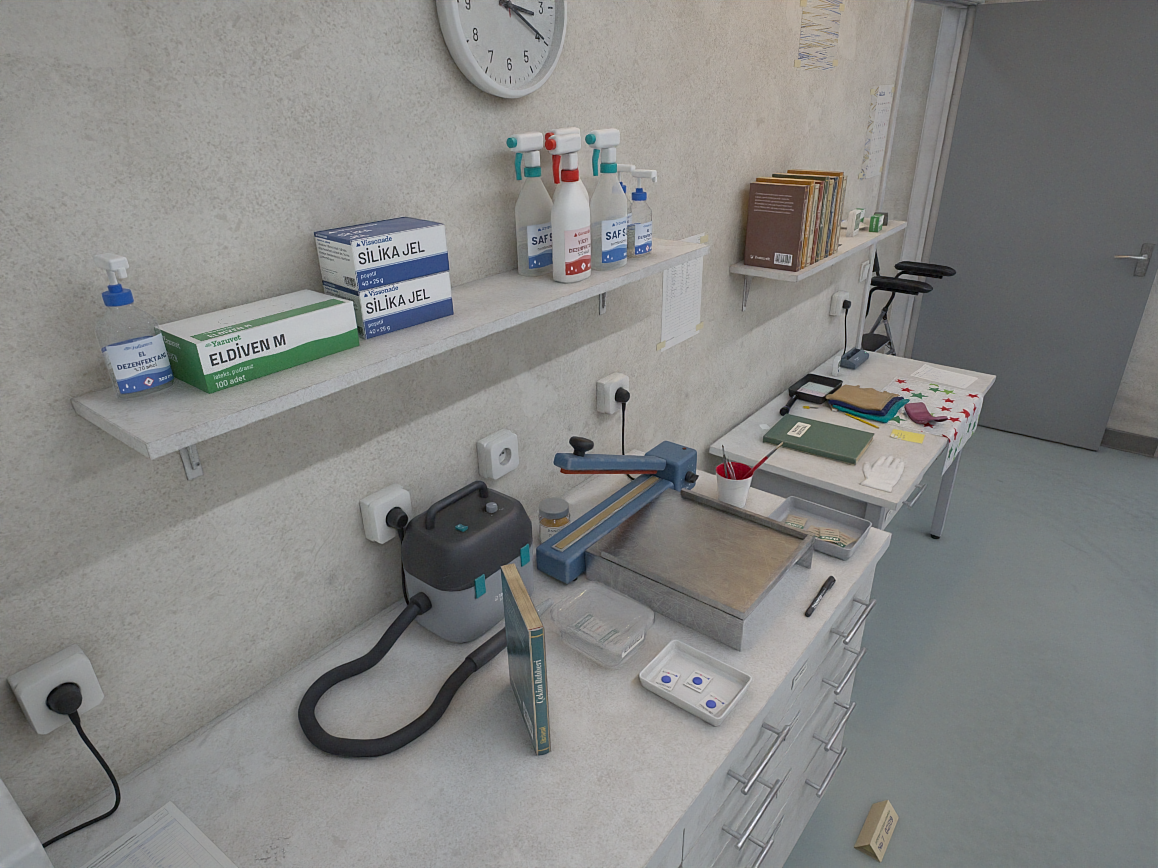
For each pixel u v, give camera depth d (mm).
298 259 1139
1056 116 3468
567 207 1342
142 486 1044
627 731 1191
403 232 1120
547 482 1805
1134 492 3509
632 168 1590
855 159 2820
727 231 2181
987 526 3282
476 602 1341
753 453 2362
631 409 2022
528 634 1045
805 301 2802
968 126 3694
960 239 3899
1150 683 2435
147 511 1059
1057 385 3875
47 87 842
